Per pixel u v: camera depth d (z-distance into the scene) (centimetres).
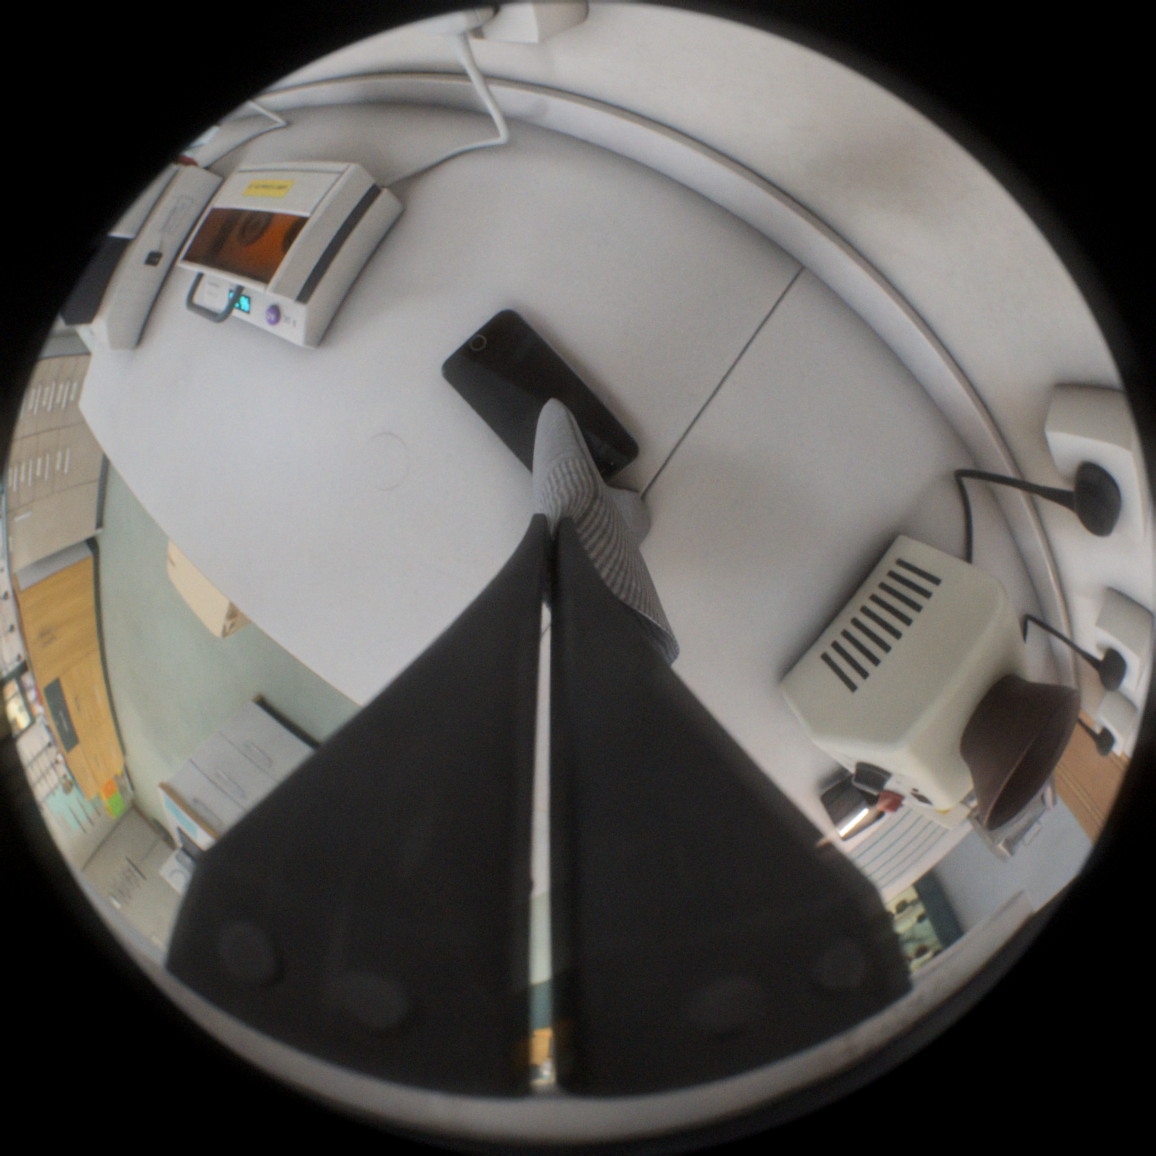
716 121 13.2
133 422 28.0
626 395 27.2
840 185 13.0
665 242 23.3
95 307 14.0
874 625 25.6
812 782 37.1
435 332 26.2
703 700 34.2
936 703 17.3
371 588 32.6
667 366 26.4
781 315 24.4
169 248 18.5
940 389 22.5
